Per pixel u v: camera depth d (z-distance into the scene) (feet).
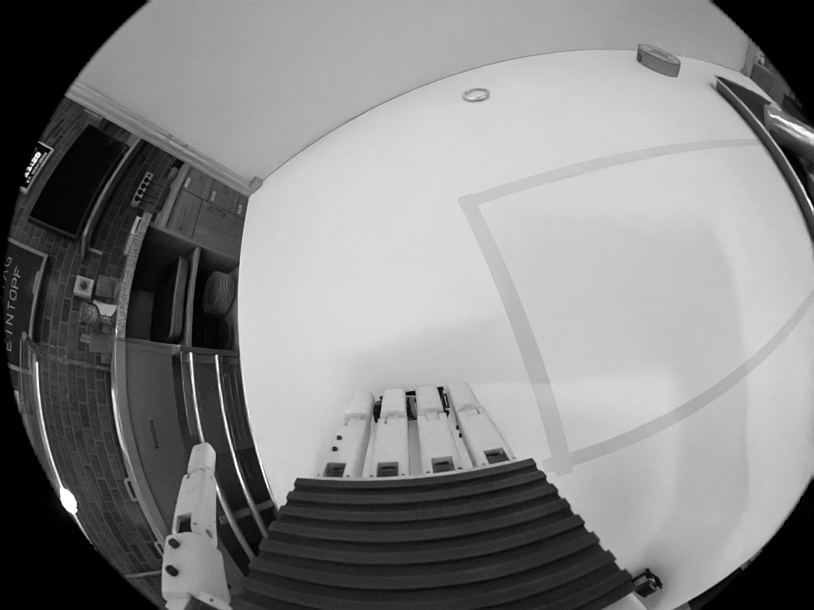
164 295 2.385
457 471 0.222
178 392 1.752
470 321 0.611
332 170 0.937
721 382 0.337
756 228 0.324
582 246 0.552
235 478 3.032
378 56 0.703
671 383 0.405
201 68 0.400
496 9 0.498
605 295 0.511
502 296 0.596
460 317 0.622
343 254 0.796
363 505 0.164
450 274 0.655
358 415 0.411
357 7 0.433
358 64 0.720
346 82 0.797
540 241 0.592
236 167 1.012
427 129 0.811
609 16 0.390
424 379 0.618
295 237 0.912
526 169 0.644
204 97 0.545
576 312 0.529
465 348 0.601
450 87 0.843
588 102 0.613
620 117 0.561
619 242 0.518
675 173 0.472
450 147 0.752
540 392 0.518
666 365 0.420
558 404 0.498
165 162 3.079
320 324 0.768
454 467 0.258
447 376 0.601
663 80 0.493
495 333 0.585
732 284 0.365
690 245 0.438
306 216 0.918
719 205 0.399
